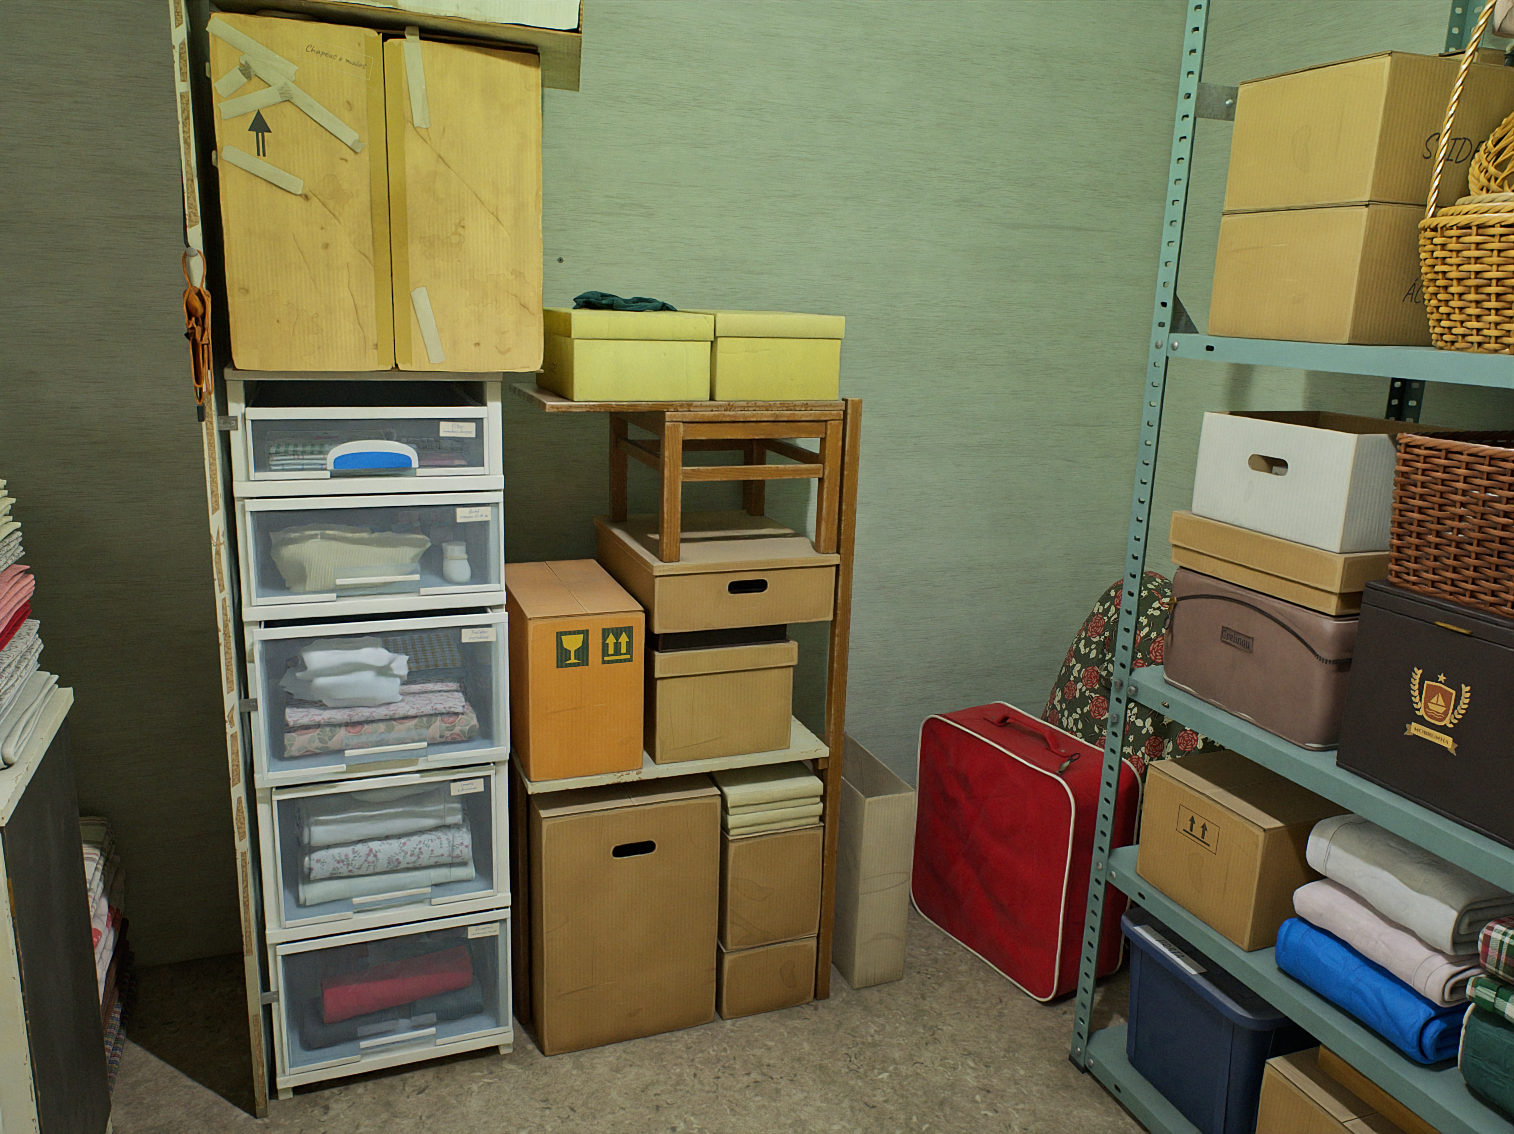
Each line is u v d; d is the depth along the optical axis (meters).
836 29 2.462
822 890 2.291
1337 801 1.577
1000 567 2.939
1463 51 1.714
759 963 2.270
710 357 1.993
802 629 2.770
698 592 2.034
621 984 2.170
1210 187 2.733
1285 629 1.688
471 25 1.624
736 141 2.439
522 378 2.390
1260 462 1.894
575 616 1.977
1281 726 1.710
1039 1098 2.084
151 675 2.261
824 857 2.274
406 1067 2.109
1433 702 1.467
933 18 2.536
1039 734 2.482
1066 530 2.988
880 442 2.730
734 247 2.491
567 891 2.083
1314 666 1.645
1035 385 2.851
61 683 2.205
